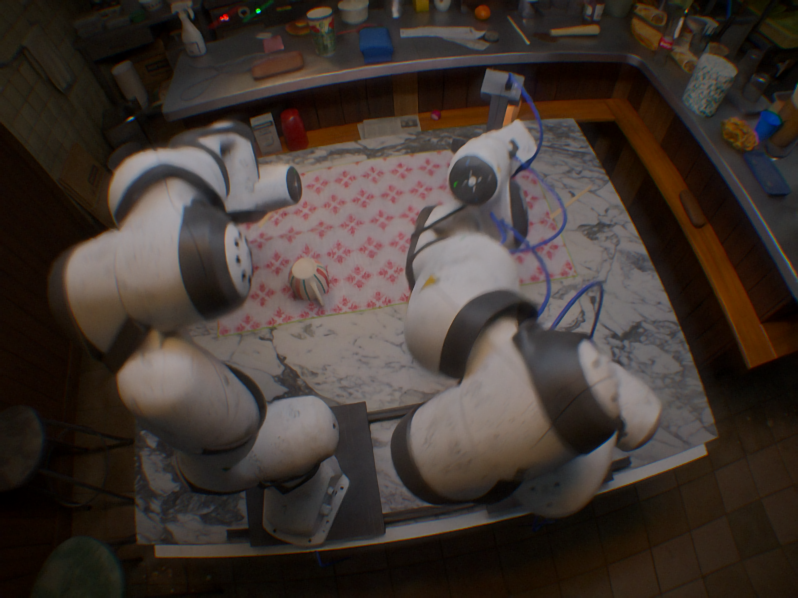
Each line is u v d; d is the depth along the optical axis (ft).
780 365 5.661
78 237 6.624
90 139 7.143
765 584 4.277
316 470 2.424
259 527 2.841
